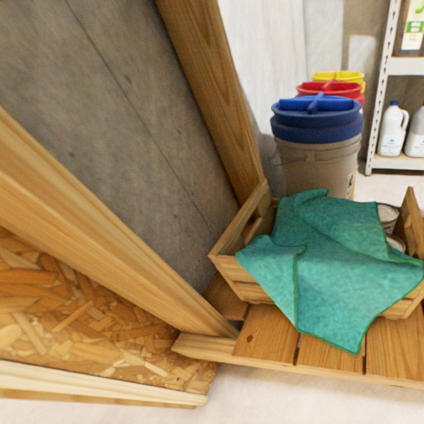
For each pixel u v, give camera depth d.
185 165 0.377
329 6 0.942
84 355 0.253
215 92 0.365
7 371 0.192
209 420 0.486
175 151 0.353
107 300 0.272
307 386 0.530
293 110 0.581
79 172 0.232
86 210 0.174
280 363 0.345
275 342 0.361
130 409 0.503
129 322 0.303
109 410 0.502
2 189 0.141
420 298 0.314
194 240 0.417
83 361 0.252
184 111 0.363
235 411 0.497
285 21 0.770
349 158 0.602
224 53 0.326
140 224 0.305
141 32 0.281
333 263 0.279
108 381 0.280
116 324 0.286
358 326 0.365
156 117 0.314
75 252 0.199
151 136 0.311
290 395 0.517
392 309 0.356
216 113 0.392
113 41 0.251
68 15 0.211
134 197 0.293
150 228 0.322
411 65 0.880
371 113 1.246
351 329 0.365
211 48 0.320
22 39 0.184
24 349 0.204
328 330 0.365
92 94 0.236
